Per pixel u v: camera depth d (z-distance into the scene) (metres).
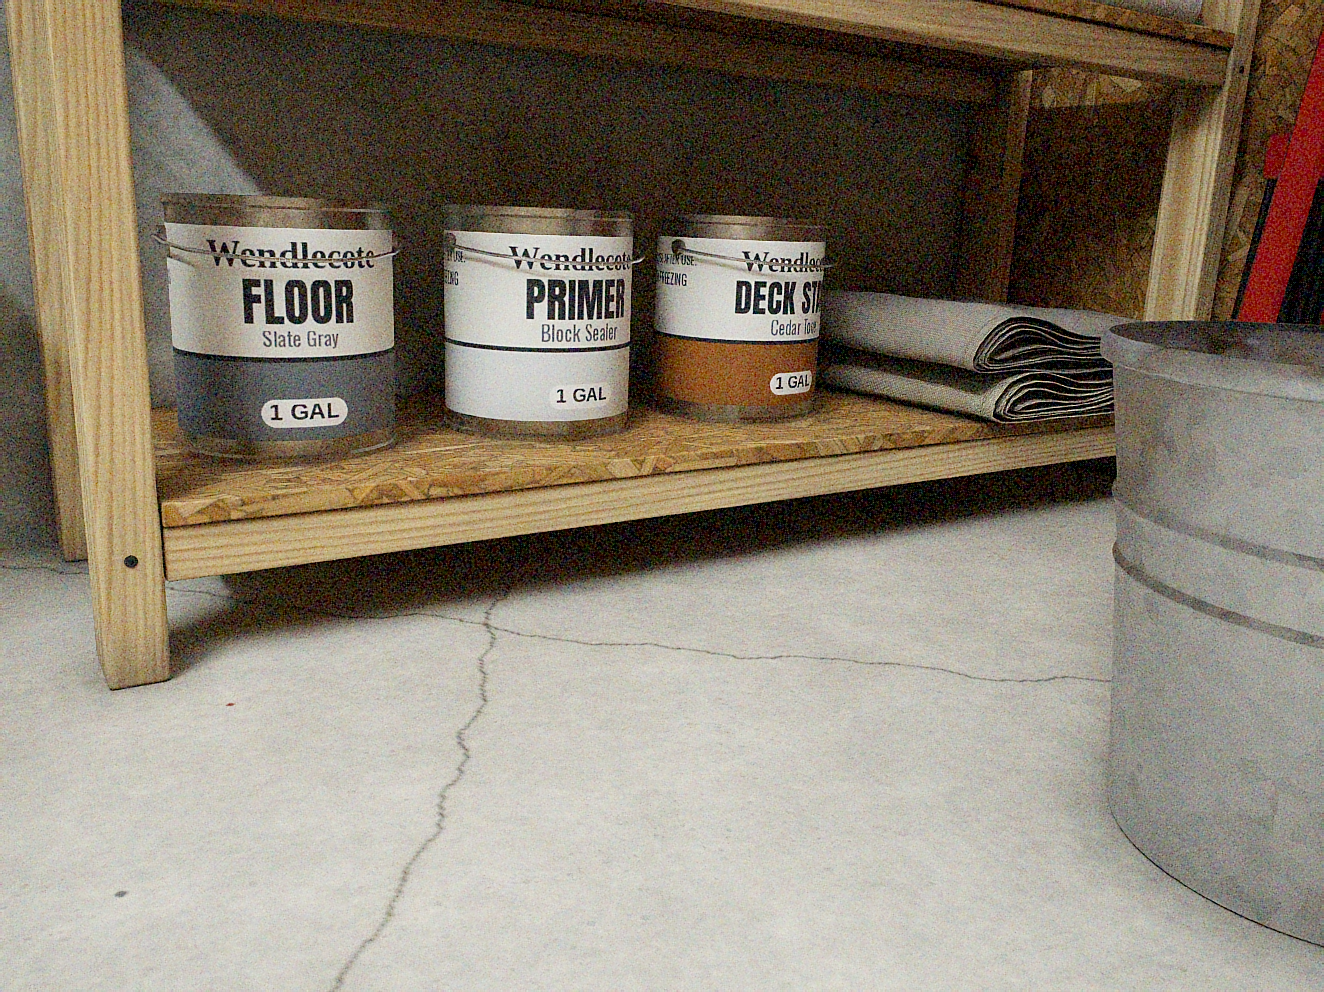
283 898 0.497
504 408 0.915
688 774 0.622
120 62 0.623
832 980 0.458
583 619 0.854
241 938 0.469
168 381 1.009
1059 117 1.448
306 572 0.937
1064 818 0.591
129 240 0.645
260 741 0.641
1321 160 0.765
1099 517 1.221
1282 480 0.450
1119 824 0.582
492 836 0.553
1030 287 1.513
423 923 0.484
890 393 1.176
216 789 0.587
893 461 1.037
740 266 1.001
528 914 0.493
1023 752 0.664
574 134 1.171
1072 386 1.143
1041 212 1.486
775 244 1.000
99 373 0.652
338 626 0.820
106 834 0.542
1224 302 1.285
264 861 0.525
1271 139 1.156
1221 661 0.491
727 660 0.785
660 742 0.659
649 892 0.512
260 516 0.723
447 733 0.660
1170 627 0.515
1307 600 0.455
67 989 0.435
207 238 0.768
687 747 0.654
